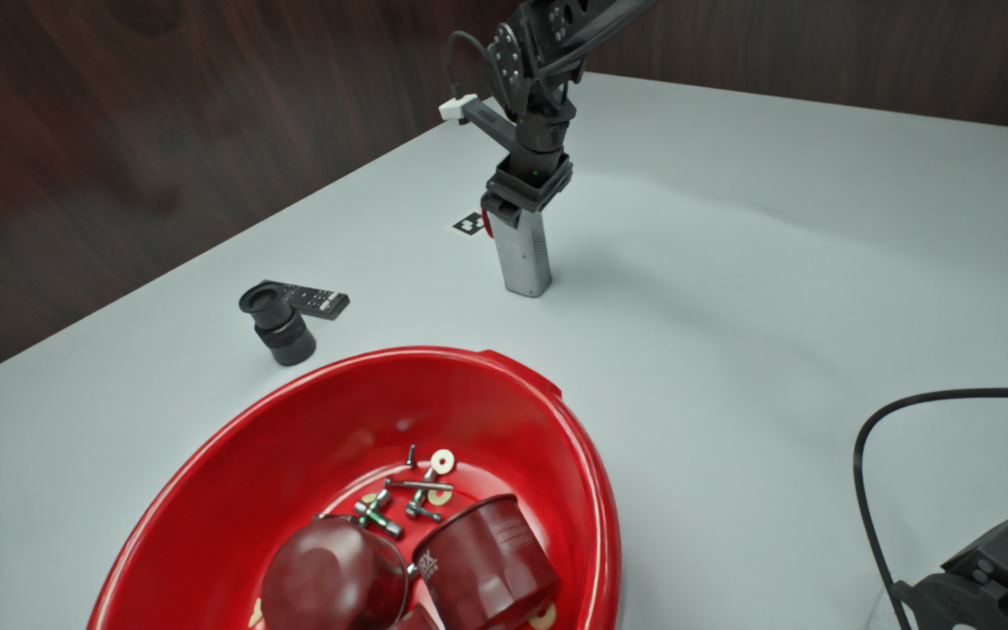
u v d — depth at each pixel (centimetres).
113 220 89.4
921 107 96.2
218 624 45.7
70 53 77.8
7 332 84.6
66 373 80.7
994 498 46.1
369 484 57.2
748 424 55.4
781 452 52.5
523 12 44.7
